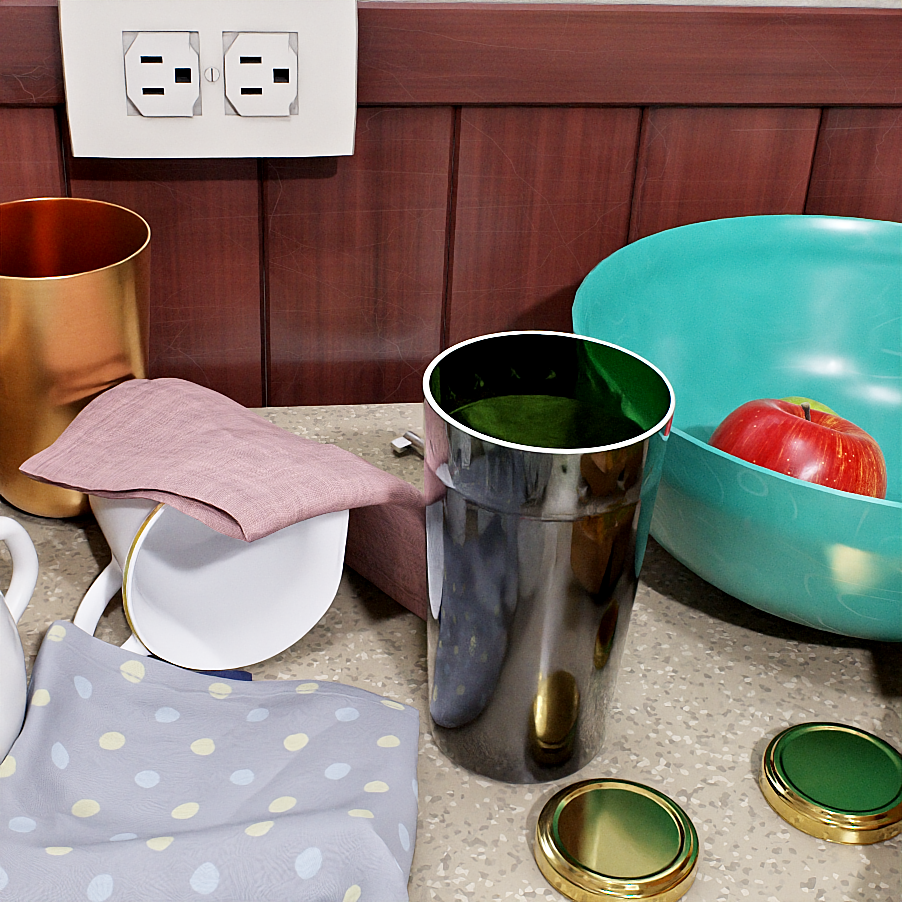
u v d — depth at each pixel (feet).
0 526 1.540
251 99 1.952
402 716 1.606
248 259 2.191
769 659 1.778
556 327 2.326
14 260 1.944
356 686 1.699
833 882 1.477
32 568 1.604
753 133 2.203
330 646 1.759
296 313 2.248
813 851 1.512
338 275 2.226
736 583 1.677
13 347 1.770
